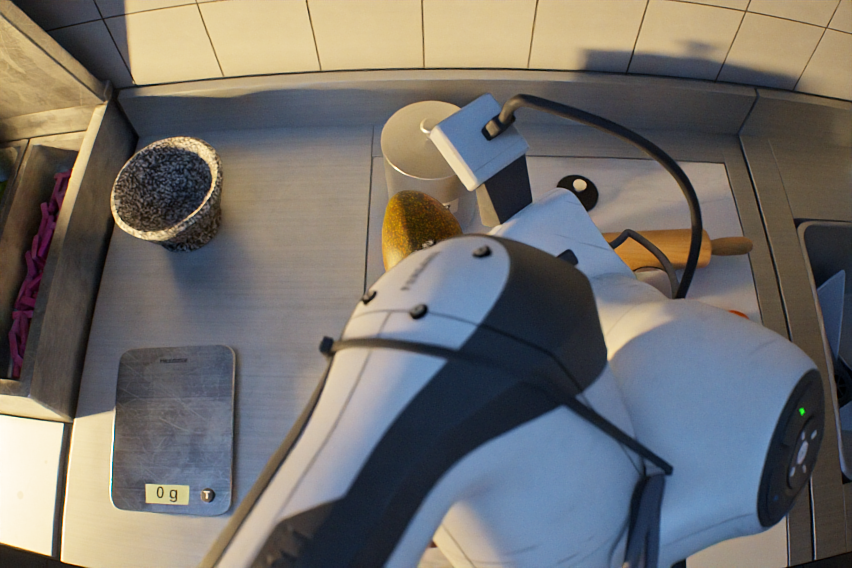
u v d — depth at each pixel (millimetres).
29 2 710
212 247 879
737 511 210
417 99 910
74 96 832
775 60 805
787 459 206
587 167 917
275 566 157
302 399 779
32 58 694
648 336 266
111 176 903
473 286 197
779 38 763
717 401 223
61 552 703
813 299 809
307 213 897
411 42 835
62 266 766
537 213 322
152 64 857
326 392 204
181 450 735
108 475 738
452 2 768
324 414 195
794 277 826
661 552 220
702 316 260
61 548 706
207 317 832
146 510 701
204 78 894
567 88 877
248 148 954
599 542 216
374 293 222
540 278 200
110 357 810
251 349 810
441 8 778
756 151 926
